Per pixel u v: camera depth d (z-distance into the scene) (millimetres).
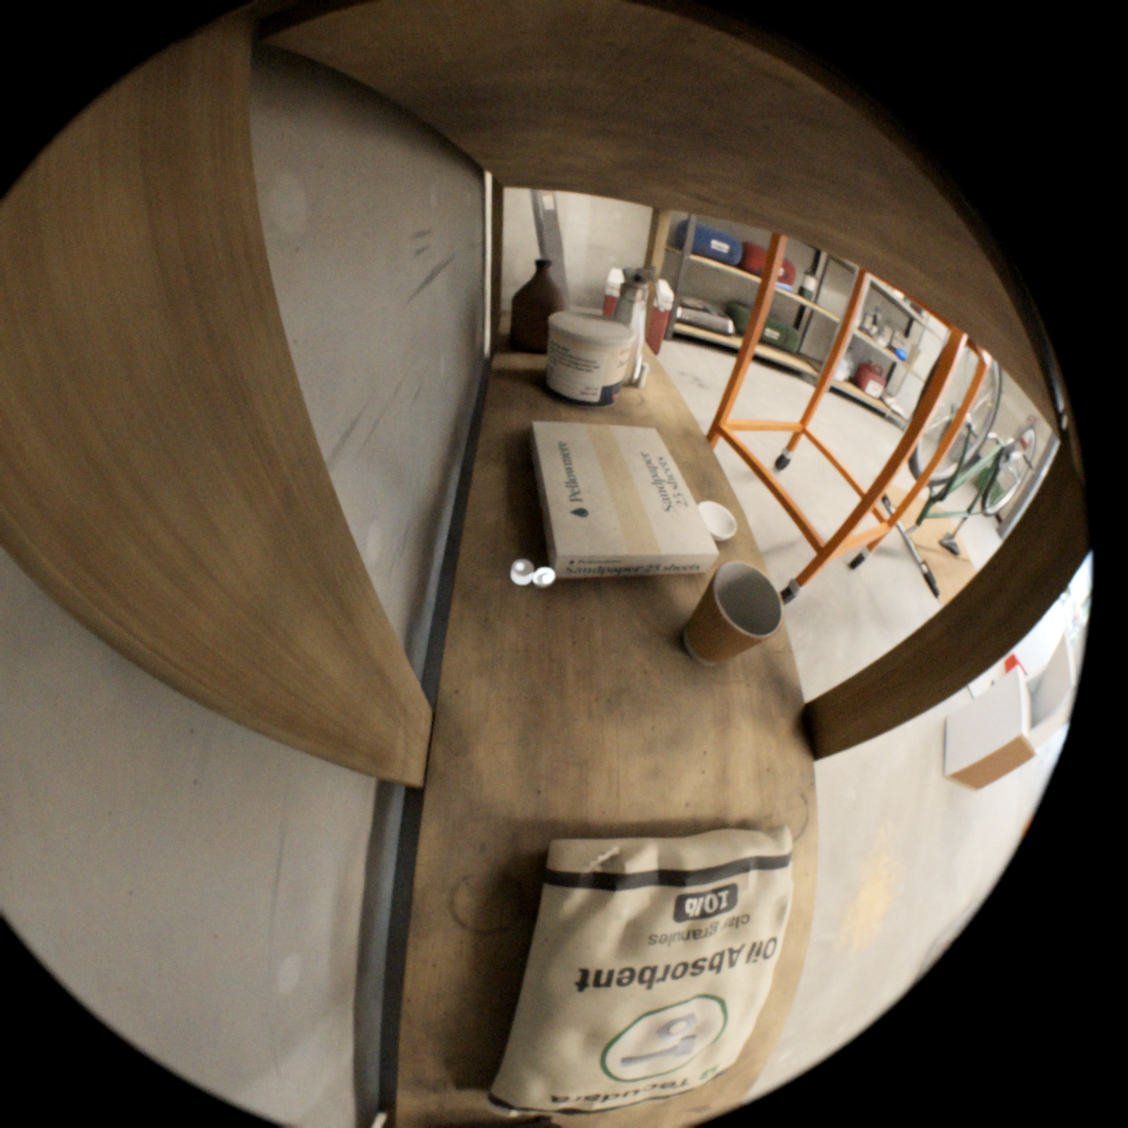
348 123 128
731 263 1390
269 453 91
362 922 282
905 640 216
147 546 51
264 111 62
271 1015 77
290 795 197
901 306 1028
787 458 993
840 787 441
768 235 1279
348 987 197
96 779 61
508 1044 129
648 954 164
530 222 1602
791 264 1239
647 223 1483
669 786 332
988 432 351
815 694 581
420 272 394
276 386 88
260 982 92
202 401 61
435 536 698
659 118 80
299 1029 89
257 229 57
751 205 222
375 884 346
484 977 207
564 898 222
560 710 393
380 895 359
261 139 76
